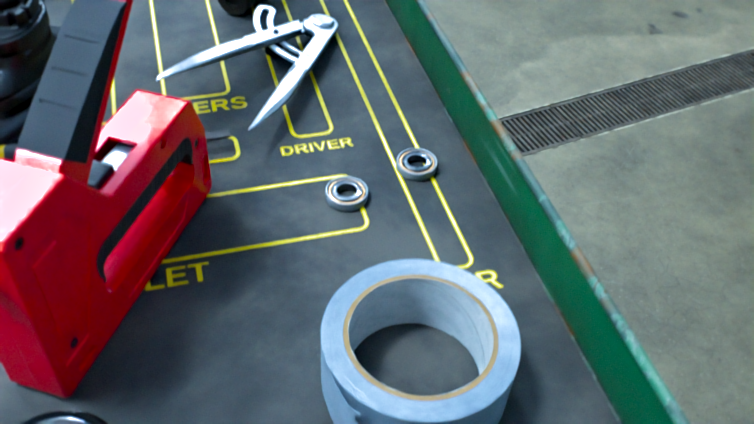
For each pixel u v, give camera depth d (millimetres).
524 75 2149
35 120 393
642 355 412
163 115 483
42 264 381
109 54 403
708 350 1500
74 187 392
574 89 2109
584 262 459
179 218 526
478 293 449
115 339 473
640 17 2395
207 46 706
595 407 449
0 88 583
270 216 552
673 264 1659
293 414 440
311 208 560
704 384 1445
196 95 652
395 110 646
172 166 494
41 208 369
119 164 457
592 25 2352
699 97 2103
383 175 588
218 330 480
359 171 590
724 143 1962
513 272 522
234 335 478
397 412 392
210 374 457
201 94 653
